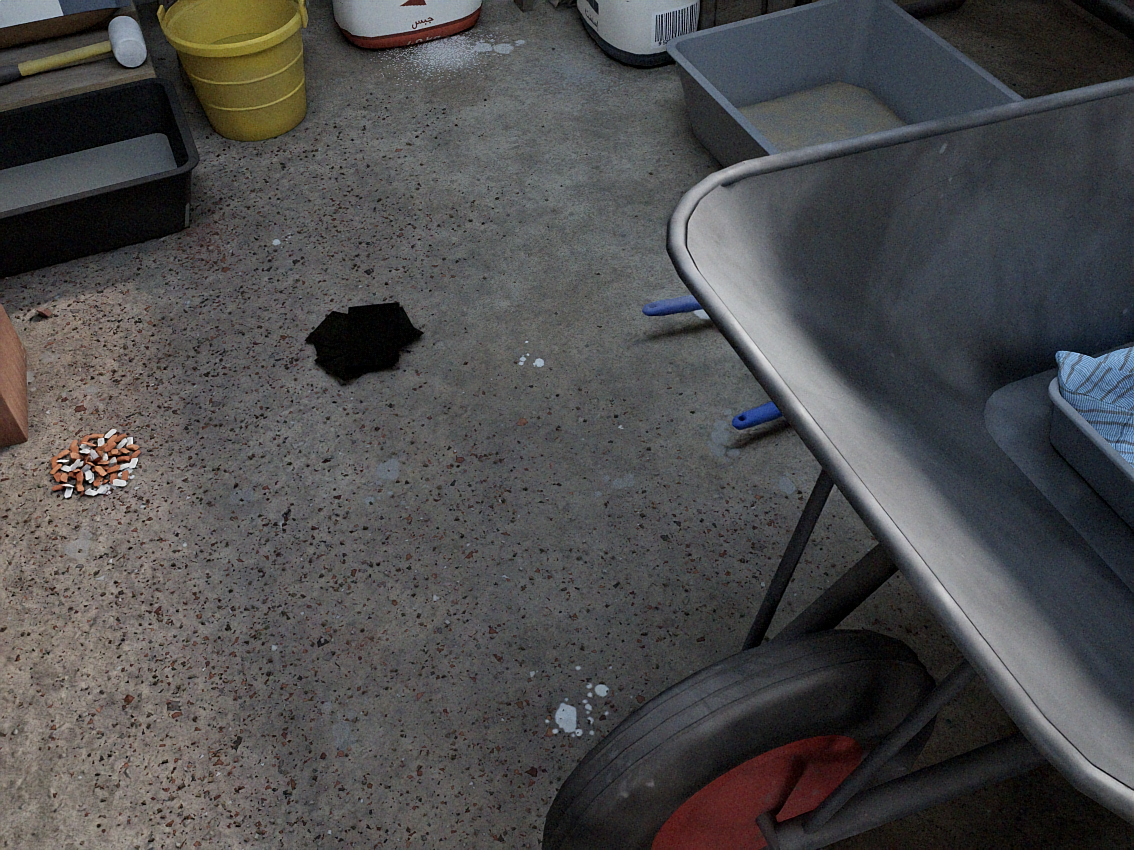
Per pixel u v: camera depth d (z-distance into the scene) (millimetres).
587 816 896
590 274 1808
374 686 1310
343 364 1666
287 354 1702
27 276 1851
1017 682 590
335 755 1252
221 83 1996
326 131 2120
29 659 1350
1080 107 1017
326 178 2015
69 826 1206
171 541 1465
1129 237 1095
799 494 1485
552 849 948
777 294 917
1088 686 666
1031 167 1022
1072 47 2243
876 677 908
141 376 1679
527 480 1517
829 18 2063
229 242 1895
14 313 1788
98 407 1638
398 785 1226
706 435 1562
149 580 1424
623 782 876
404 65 2278
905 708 945
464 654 1335
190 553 1451
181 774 1243
